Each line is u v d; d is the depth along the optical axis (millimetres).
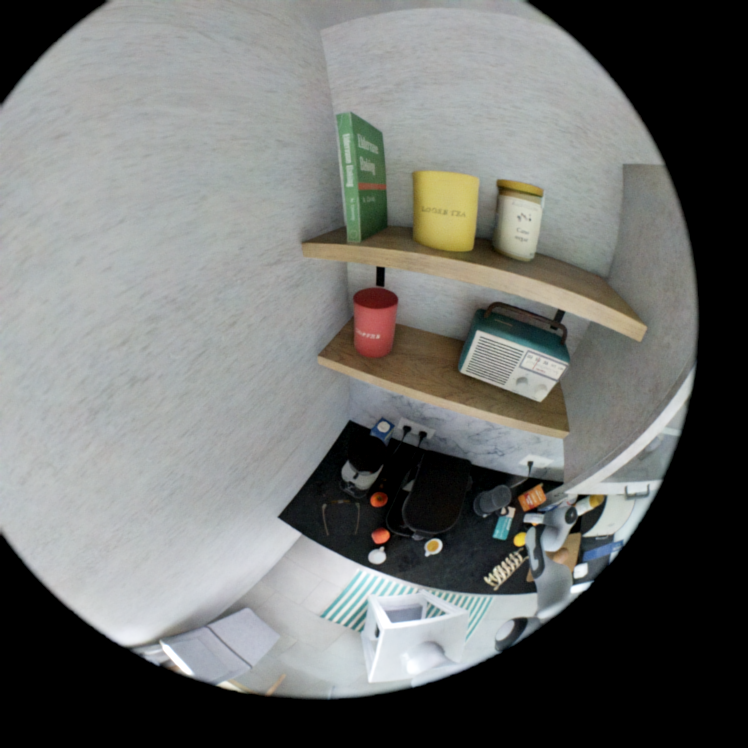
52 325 106
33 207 57
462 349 438
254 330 370
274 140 281
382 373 457
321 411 711
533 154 188
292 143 314
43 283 90
